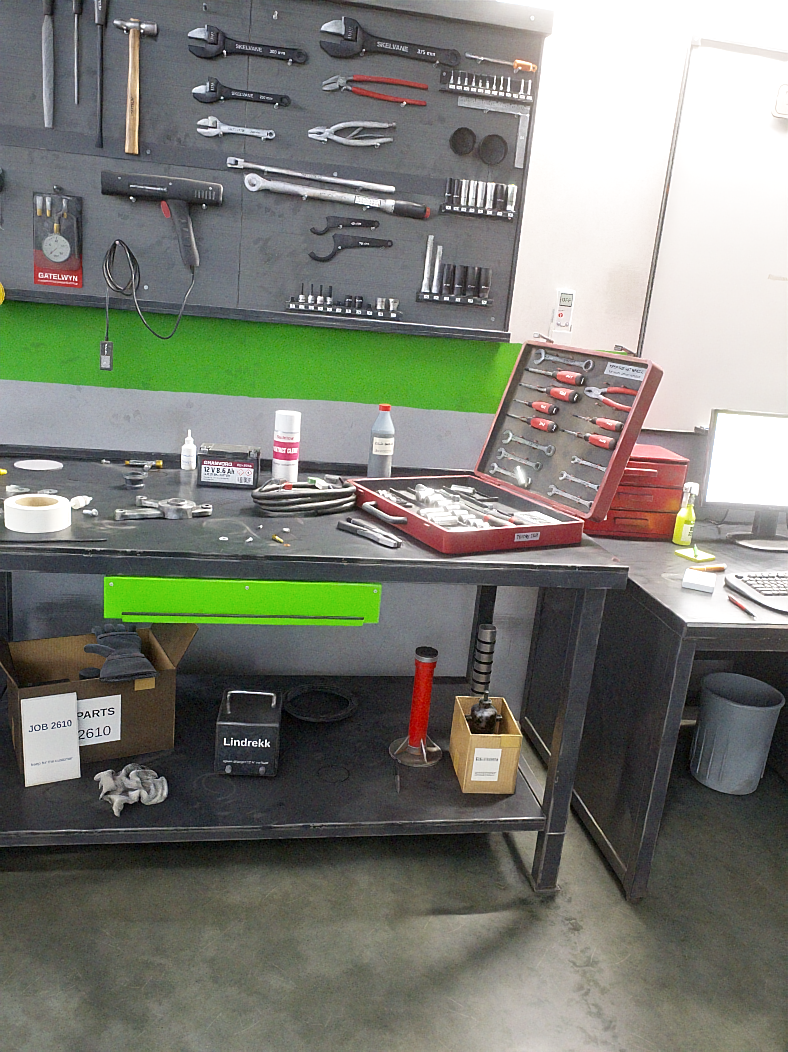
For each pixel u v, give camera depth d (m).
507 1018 1.727
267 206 2.324
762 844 2.381
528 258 2.509
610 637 2.257
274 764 2.090
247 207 2.316
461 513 2.028
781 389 2.753
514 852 2.244
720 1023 1.765
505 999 1.773
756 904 2.134
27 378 2.358
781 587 2.107
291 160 2.301
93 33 2.140
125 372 2.399
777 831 2.448
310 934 1.897
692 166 2.504
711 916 2.077
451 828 2.025
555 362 2.280
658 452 2.551
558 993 1.801
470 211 2.382
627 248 2.552
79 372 2.377
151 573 1.691
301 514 2.033
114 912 1.904
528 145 2.388
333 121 2.294
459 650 2.825
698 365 2.680
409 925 1.952
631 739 2.121
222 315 2.310
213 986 1.734
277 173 2.294
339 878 2.083
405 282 2.444
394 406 2.561
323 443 2.554
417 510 2.019
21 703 1.974
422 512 2.010
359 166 2.337
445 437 2.615
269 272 2.372
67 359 2.363
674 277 2.588
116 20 2.121
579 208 2.495
